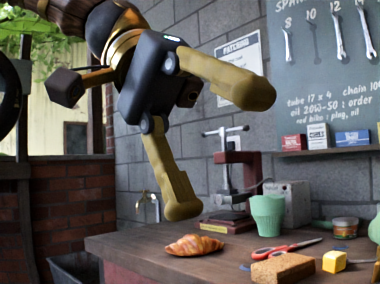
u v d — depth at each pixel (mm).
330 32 980
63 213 1825
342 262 497
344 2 932
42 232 1727
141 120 288
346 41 939
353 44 921
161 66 261
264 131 1192
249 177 1039
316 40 1019
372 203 890
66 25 334
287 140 1037
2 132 1454
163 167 269
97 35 321
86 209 1930
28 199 1636
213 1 1415
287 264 486
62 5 322
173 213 244
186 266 599
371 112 883
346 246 628
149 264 648
